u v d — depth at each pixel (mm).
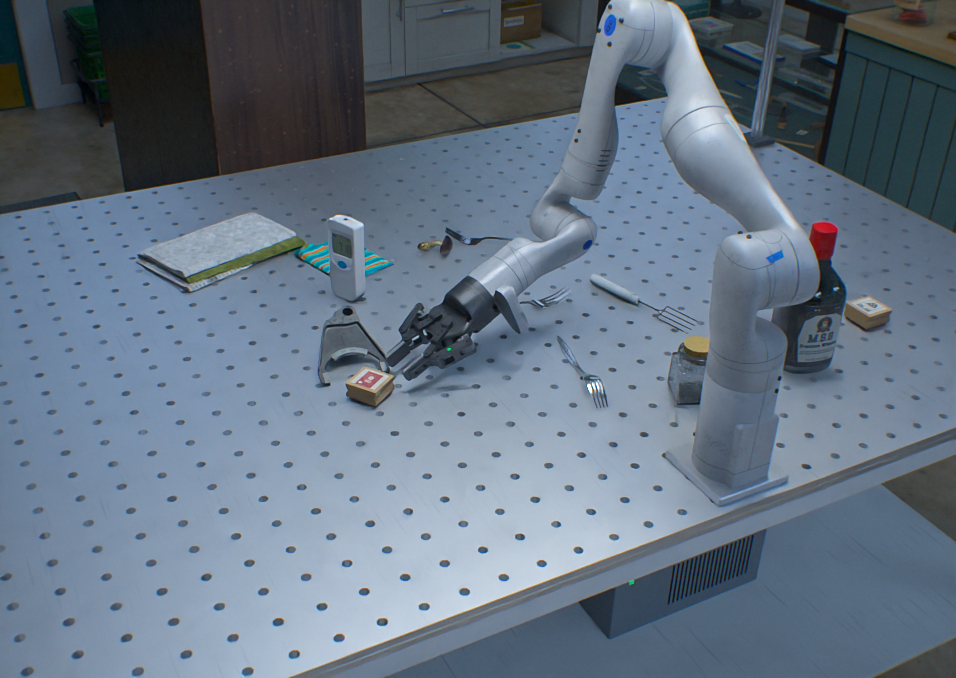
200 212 2059
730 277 1248
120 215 2042
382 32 4934
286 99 2441
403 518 1338
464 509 1354
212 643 1163
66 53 4803
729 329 1276
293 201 2107
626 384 1594
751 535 2019
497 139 2398
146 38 2730
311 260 1889
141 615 1195
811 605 2047
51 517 1328
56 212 2048
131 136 3197
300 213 2063
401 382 1588
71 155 4402
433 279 1853
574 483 1400
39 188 4128
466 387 1580
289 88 2432
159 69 2693
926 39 2811
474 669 1903
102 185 4161
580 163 1566
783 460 1448
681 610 2030
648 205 2120
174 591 1227
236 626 1184
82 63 4714
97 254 1908
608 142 1546
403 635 1180
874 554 2168
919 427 1526
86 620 1188
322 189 2157
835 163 3196
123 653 1150
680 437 1487
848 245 1989
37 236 1963
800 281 1238
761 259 1223
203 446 1452
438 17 5040
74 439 1460
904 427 1516
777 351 1288
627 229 2029
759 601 2054
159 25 2583
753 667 1918
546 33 5654
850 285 1861
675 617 2015
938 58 2769
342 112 2527
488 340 1690
